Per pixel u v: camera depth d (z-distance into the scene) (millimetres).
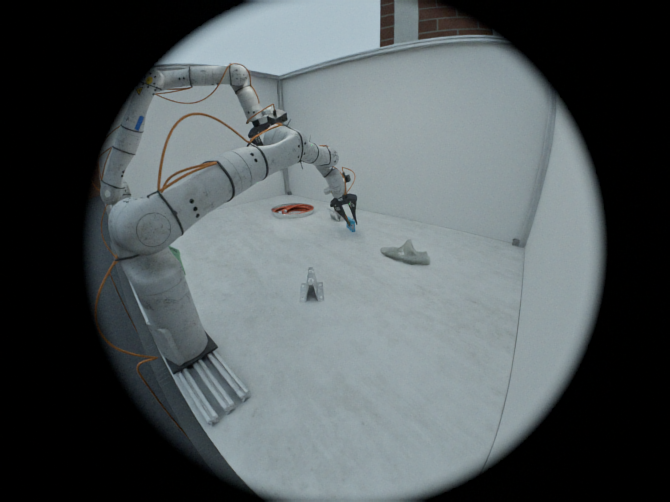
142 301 364
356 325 582
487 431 336
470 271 826
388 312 627
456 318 602
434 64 1011
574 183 363
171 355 416
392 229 1223
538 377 265
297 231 1189
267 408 385
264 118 857
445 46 948
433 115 1104
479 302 661
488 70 881
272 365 470
